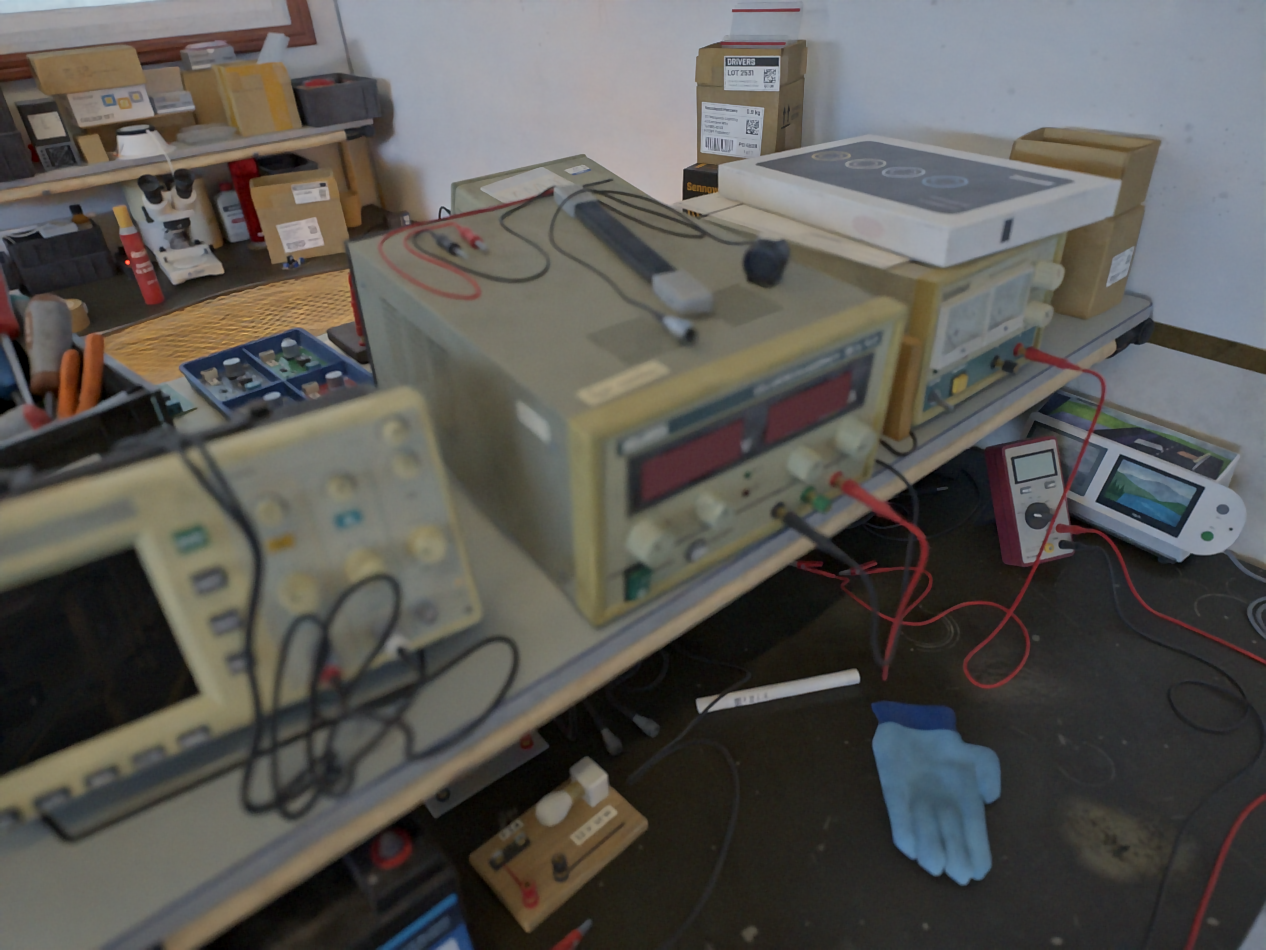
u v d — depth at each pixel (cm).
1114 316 94.0
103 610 41.4
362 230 237.3
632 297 60.4
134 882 42.1
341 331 95.1
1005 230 70.0
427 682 51.9
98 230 207.1
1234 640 89.9
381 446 46.0
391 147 243.0
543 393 49.7
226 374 89.4
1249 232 89.4
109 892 41.8
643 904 68.8
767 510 61.1
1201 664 87.3
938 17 106.2
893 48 112.4
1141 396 104.5
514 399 52.6
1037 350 79.5
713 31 135.0
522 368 52.1
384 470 46.4
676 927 67.1
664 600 57.9
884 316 57.3
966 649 90.8
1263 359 92.6
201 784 46.8
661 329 56.4
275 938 52.6
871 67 116.0
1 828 40.5
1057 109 99.5
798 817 74.8
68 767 41.9
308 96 214.6
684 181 121.3
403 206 252.2
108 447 66.1
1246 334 93.3
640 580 54.4
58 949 39.5
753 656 91.6
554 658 53.8
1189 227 93.6
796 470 59.0
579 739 83.4
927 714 82.7
